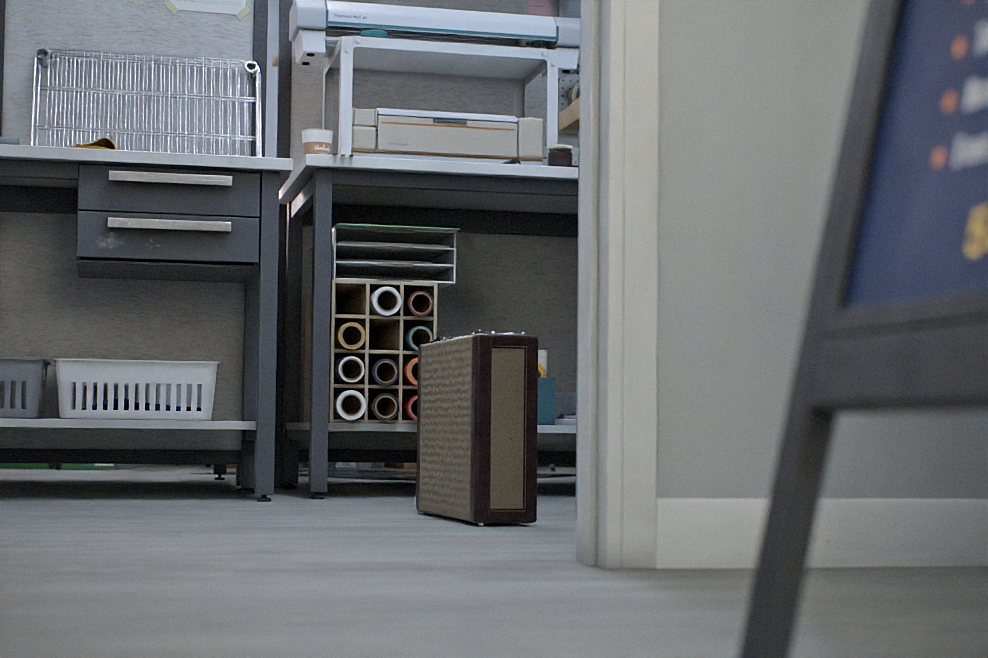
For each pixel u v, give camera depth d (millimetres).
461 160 4559
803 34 2264
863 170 1009
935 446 2277
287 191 4595
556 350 5048
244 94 4386
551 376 5040
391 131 4507
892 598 1806
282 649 1336
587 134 2237
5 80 4355
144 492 4412
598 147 2221
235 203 3961
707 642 1411
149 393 4272
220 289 4458
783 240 2240
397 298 4206
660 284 2194
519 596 1781
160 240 3914
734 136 2231
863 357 944
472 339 3072
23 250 4341
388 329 4416
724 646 1386
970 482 2286
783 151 2247
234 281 4362
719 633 1475
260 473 3940
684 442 2190
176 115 4456
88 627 1466
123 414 3960
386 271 4450
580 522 2266
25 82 4366
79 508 3534
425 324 4375
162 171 3924
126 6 4440
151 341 4407
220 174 3956
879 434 2258
